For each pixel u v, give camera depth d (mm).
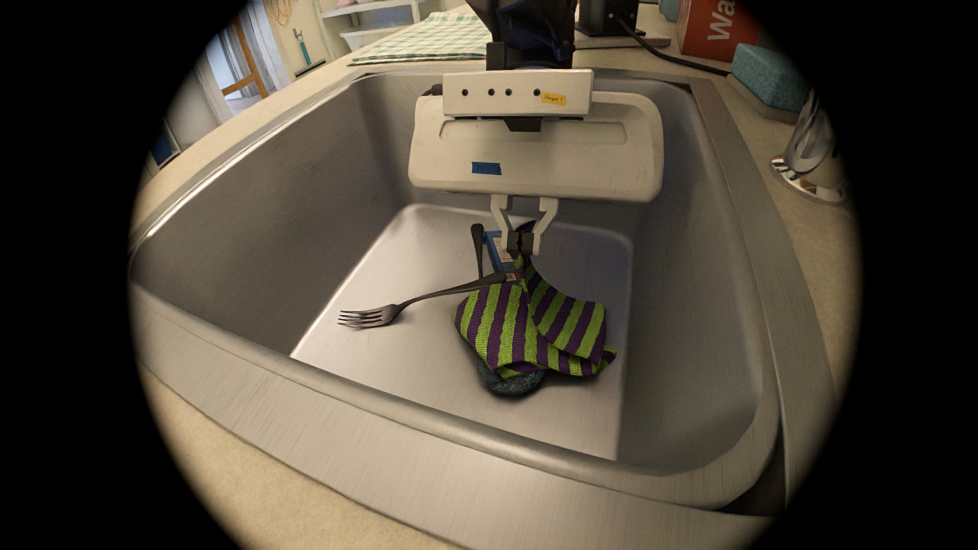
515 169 243
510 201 268
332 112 317
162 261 190
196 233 213
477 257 379
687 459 116
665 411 166
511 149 242
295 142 283
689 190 205
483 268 379
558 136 235
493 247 362
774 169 169
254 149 247
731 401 104
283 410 98
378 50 416
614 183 227
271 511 80
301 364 112
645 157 218
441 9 1640
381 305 353
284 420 96
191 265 213
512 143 241
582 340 282
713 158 181
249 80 2858
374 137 385
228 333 123
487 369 274
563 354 282
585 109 174
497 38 179
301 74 1576
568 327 297
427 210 463
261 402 100
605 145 225
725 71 287
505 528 75
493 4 165
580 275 362
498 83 181
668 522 72
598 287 349
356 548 74
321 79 371
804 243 134
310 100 308
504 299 311
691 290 169
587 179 232
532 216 426
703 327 144
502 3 168
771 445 81
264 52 1442
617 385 276
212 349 115
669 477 79
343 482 83
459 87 187
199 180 217
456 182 257
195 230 212
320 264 341
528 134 240
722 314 127
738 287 121
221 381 105
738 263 127
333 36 1730
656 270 254
